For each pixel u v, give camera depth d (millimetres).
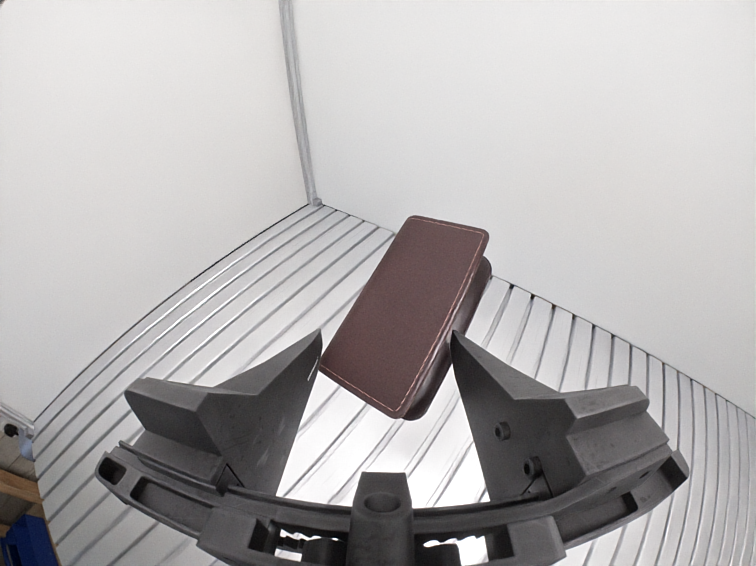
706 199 166
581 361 341
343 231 602
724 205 148
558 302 421
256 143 497
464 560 176
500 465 67
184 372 349
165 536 170
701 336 232
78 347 308
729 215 146
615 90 191
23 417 190
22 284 195
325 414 316
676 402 246
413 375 102
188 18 251
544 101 261
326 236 591
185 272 483
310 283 501
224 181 478
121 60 210
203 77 337
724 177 134
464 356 101
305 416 313
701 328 229
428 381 120
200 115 371
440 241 132
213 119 396
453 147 389
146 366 349
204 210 468
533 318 410
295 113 528
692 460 170
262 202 581
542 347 381
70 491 160
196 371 352
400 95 384
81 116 204
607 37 157
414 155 444
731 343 185
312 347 108
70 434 228
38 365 232
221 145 436
